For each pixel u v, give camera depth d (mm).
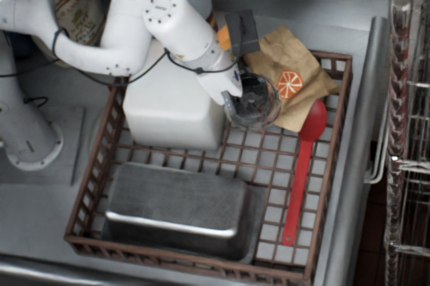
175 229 1863
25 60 2194
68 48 1453
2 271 1883
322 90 2105
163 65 1993
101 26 2200
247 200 1906
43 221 1999
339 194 1942
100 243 1865
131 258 1924
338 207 1920
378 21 2122
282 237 1937
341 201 1922
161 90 1965
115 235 1934
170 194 1894
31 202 2021
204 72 1540
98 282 1859
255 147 2047
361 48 2170
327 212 1973
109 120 2033
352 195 1927
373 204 2903
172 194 1894
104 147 2008
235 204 1878
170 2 1458
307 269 1821
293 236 1940
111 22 1481
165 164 2043
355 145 1978
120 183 1911
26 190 2035
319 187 2009
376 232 2859
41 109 2112
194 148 2041
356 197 1934
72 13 2060
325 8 2142
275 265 1931
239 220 1868
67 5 2039
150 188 1903
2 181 2032
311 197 1999
